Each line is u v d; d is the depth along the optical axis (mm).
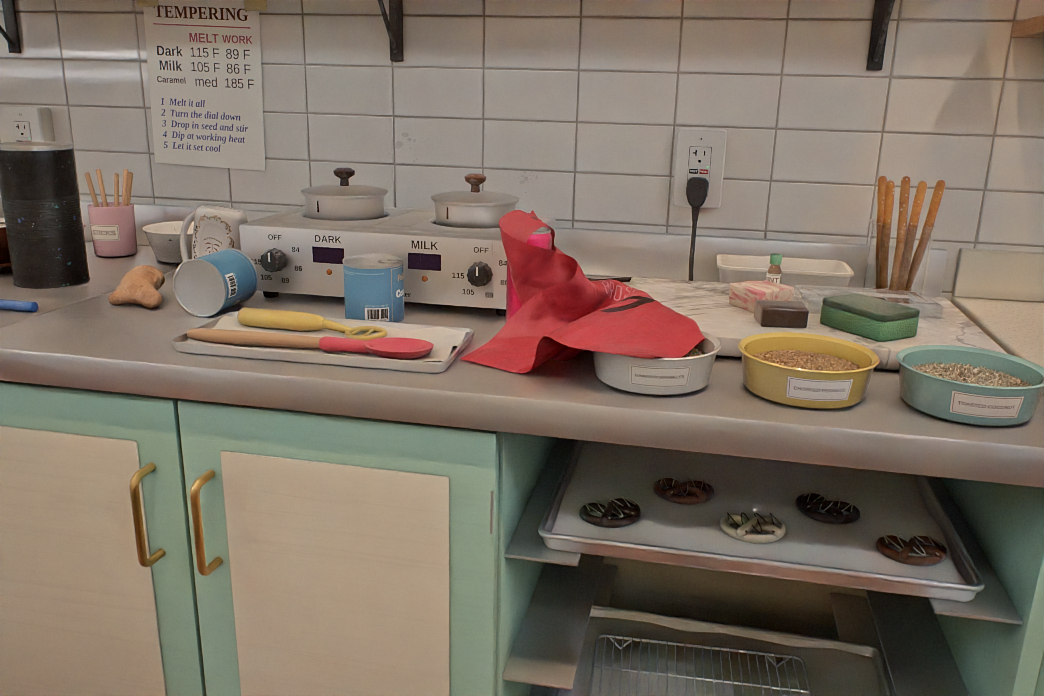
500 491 925
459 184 1458
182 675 1067
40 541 1049
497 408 866
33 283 1241
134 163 1571
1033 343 1094
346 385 893
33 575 1067
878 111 1295
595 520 1012
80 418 989
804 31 1285
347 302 1083
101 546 1032
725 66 1321
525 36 1369
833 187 1338
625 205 1411
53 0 1515
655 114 1361
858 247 1326
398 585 960
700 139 1323
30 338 1009
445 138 1441
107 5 1497
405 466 920
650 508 1061
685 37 1321
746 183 1362
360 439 922
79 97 1556
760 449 821
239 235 1261
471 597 949
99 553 1036
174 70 1501
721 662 1252
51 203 1221
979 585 874
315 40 1439
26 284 1243
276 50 1458
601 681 1206
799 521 1038
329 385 897
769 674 1229
